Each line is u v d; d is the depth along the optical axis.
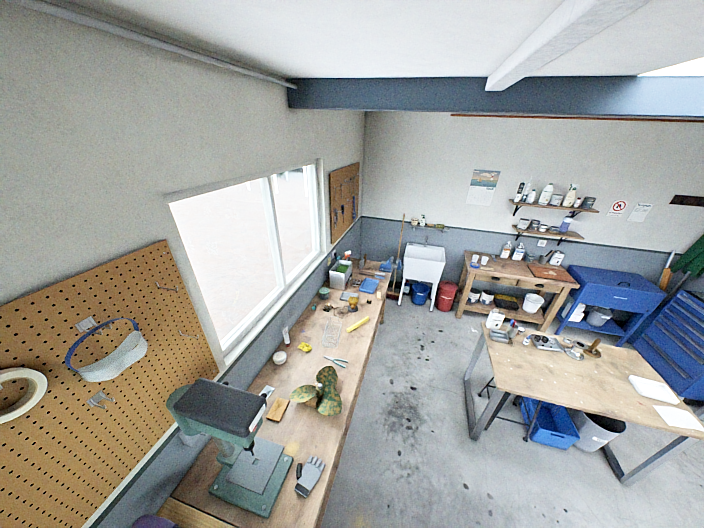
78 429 0.683
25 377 0.546
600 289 2.758
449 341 3.065
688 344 2.373
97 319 0.684
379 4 0.517
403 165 3.129
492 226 3.200
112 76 0.649
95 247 0.673
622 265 3.015
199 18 0.621
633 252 2.916
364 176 3.328
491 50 0.776
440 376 2.623
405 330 3.207
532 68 0.739
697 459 2.021
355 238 3.512
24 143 0.527
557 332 3.170
